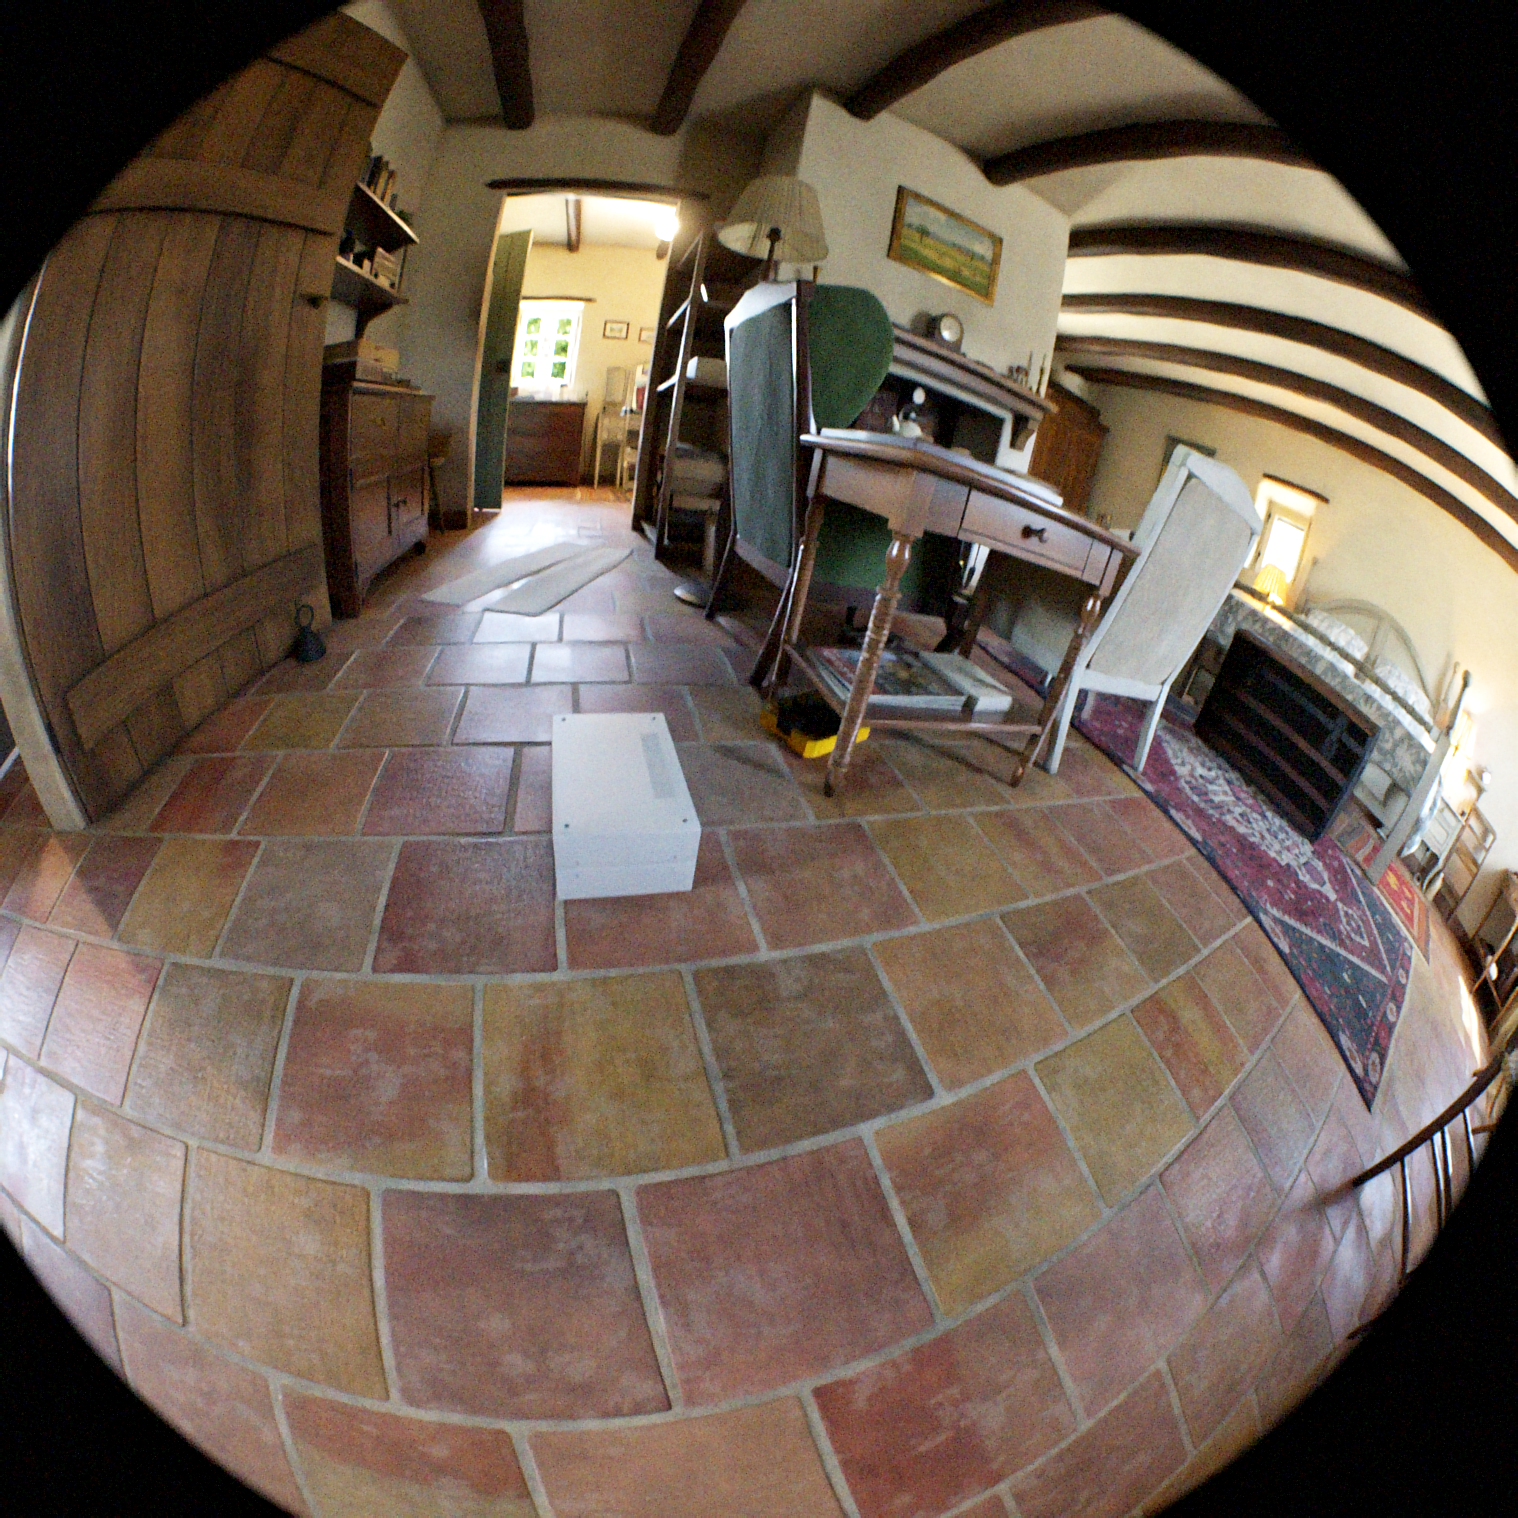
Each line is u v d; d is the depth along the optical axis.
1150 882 0.910
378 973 0.535
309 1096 0.380
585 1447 0.165
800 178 1.276
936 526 0.702
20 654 0.269
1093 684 1.153
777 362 0.953
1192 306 1.415
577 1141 0.436
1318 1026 0.539
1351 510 1.606
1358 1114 0.313
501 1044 0.506
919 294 1.713
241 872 0.580
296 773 0.784
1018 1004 0.640
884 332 0.820
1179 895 0.881
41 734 0.356
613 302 3.820
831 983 0.648
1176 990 0.660
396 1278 0.262
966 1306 0.303
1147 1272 0.279
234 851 0.605
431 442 2.012
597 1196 0.392
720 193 1.697
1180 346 2.080
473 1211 0.348
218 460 0.656
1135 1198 0.373
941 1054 0.570
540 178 1.420
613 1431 0.187
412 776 0.844
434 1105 0.427
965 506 0.692
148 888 0.482
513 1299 0.284
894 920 0.754
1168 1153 0.415
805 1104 0.507
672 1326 0.292
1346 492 1.594
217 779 0.716
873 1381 0.243
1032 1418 0.161
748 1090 0.514
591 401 4.436
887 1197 0.419
